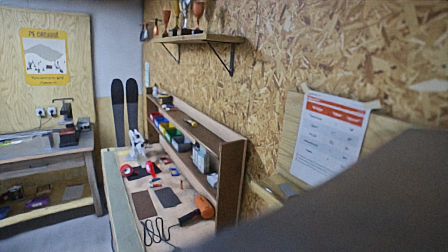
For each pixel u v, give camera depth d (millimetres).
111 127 2704
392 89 449
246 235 134
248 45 892
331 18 562
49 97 2137
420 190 159
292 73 710
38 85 2047
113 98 1771
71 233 1861
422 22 385
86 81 2327
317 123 618
